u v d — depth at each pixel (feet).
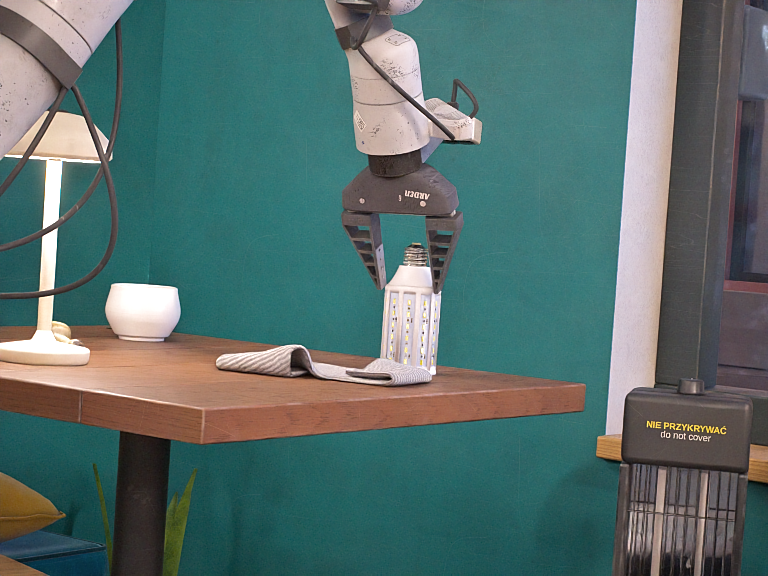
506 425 8.790
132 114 10.020
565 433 8.592
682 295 8.721
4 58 4.638
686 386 7.148
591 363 8.512
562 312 8.609
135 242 10.115
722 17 8.613
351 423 5.274
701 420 7.009
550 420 8.642
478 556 8.878
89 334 7.068
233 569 9.821
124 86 9.955
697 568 7.090
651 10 8.512
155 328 6.879
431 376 5.924
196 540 9.983
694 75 8.695
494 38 8.854
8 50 4.641
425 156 6.207
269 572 9.670
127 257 10.074
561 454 8.604
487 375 6.409
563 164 8.614
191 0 10.047
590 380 8.515
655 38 8.563
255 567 9.728
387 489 9.211
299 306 9.566
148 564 6.186
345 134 9.395
